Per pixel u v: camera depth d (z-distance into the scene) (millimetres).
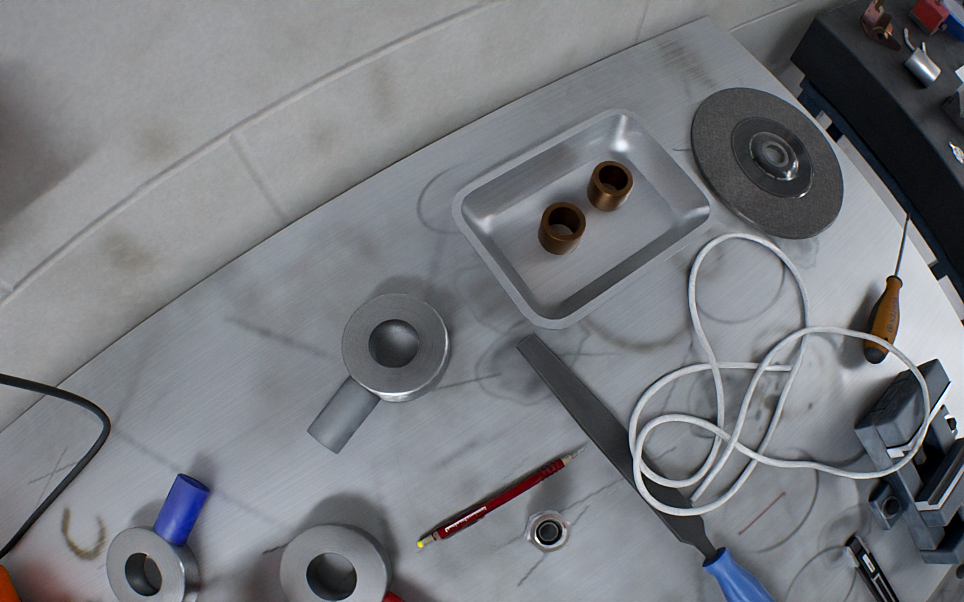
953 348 430
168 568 357
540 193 480
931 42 583
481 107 497
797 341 437
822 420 415
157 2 224
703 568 382
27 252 295
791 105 509
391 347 441
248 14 269
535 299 447
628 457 403
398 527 398
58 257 321
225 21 263
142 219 353
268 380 434
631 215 473
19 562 376
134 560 368
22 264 299
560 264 460
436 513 402
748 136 494
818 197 473
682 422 419
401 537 396
